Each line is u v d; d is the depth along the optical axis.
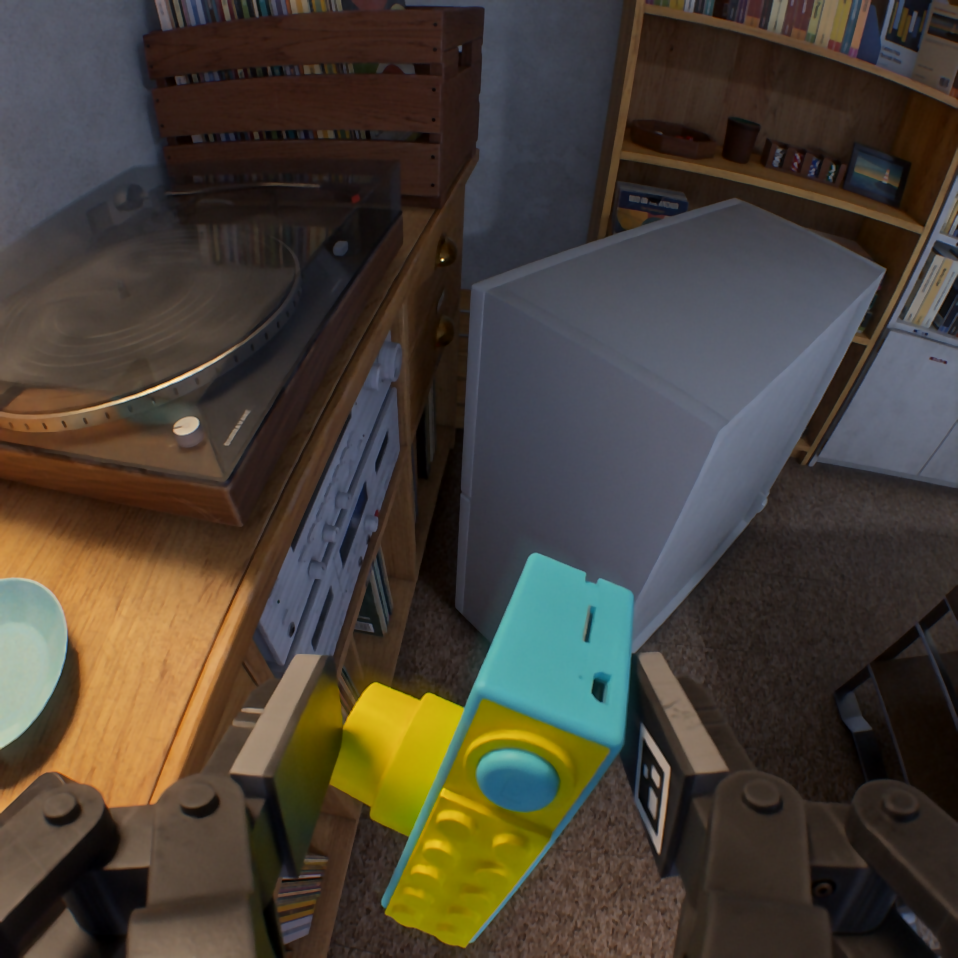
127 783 0.237
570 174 1.395
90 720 0.256
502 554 0.940
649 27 1.062
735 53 1.061
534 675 0.082
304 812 0.080
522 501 0.816
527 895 0.829
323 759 0.094
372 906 0.805
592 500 0.694
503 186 1.450
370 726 0.110
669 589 1.067
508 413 0.740
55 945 0.051
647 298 0.669
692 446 0.533
